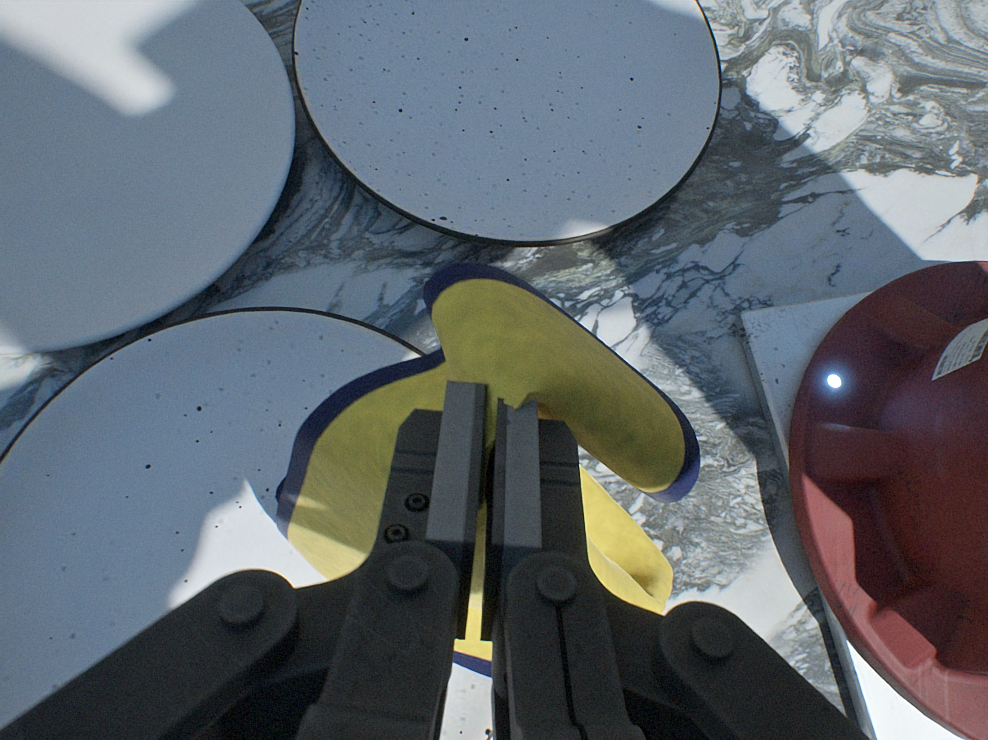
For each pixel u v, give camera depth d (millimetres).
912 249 351
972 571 253
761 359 314
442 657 80
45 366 288
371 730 69
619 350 318
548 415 140
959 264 328
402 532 100
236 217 301
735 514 301
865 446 284
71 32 327
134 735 71
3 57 320
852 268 344
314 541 226
